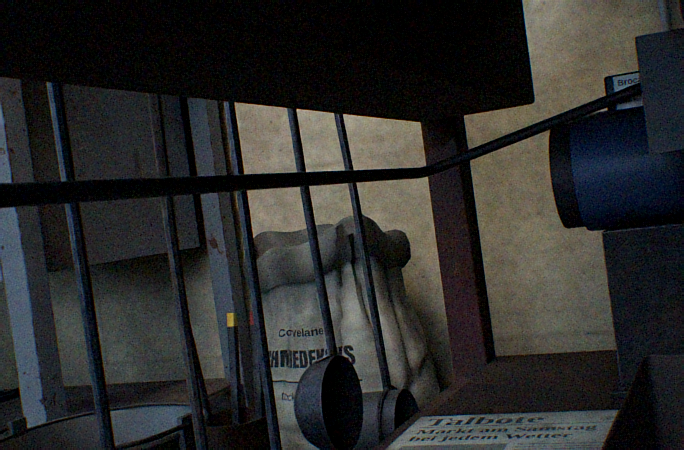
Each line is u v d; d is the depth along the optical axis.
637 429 0.621
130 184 0.506
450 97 0.938
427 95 0.891
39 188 0.439
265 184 0.652
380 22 0.648
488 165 1.649
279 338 1.506
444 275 1.221
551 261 1.616
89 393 1.865
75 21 0.406
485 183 1.654
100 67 0.522
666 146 0.765
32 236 1.294
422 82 0.785
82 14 0.395
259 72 0.615
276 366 1.504
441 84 0.817
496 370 1.153
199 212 1.904
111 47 0.471
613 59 1.548
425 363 1.503
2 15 0.379
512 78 1.035
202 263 1.911
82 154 1.489
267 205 1.838
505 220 1.644
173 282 0.724
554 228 1.610
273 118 1.818
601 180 0.926
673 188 0.904
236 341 1.348
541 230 1.619
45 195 0.442
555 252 1.612
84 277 0.617
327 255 1.417
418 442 0.827
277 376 1.502
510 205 1.638
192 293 1.926
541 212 1.617
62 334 2.076
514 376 1.102
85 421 1.151
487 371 1.154
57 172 1.429
